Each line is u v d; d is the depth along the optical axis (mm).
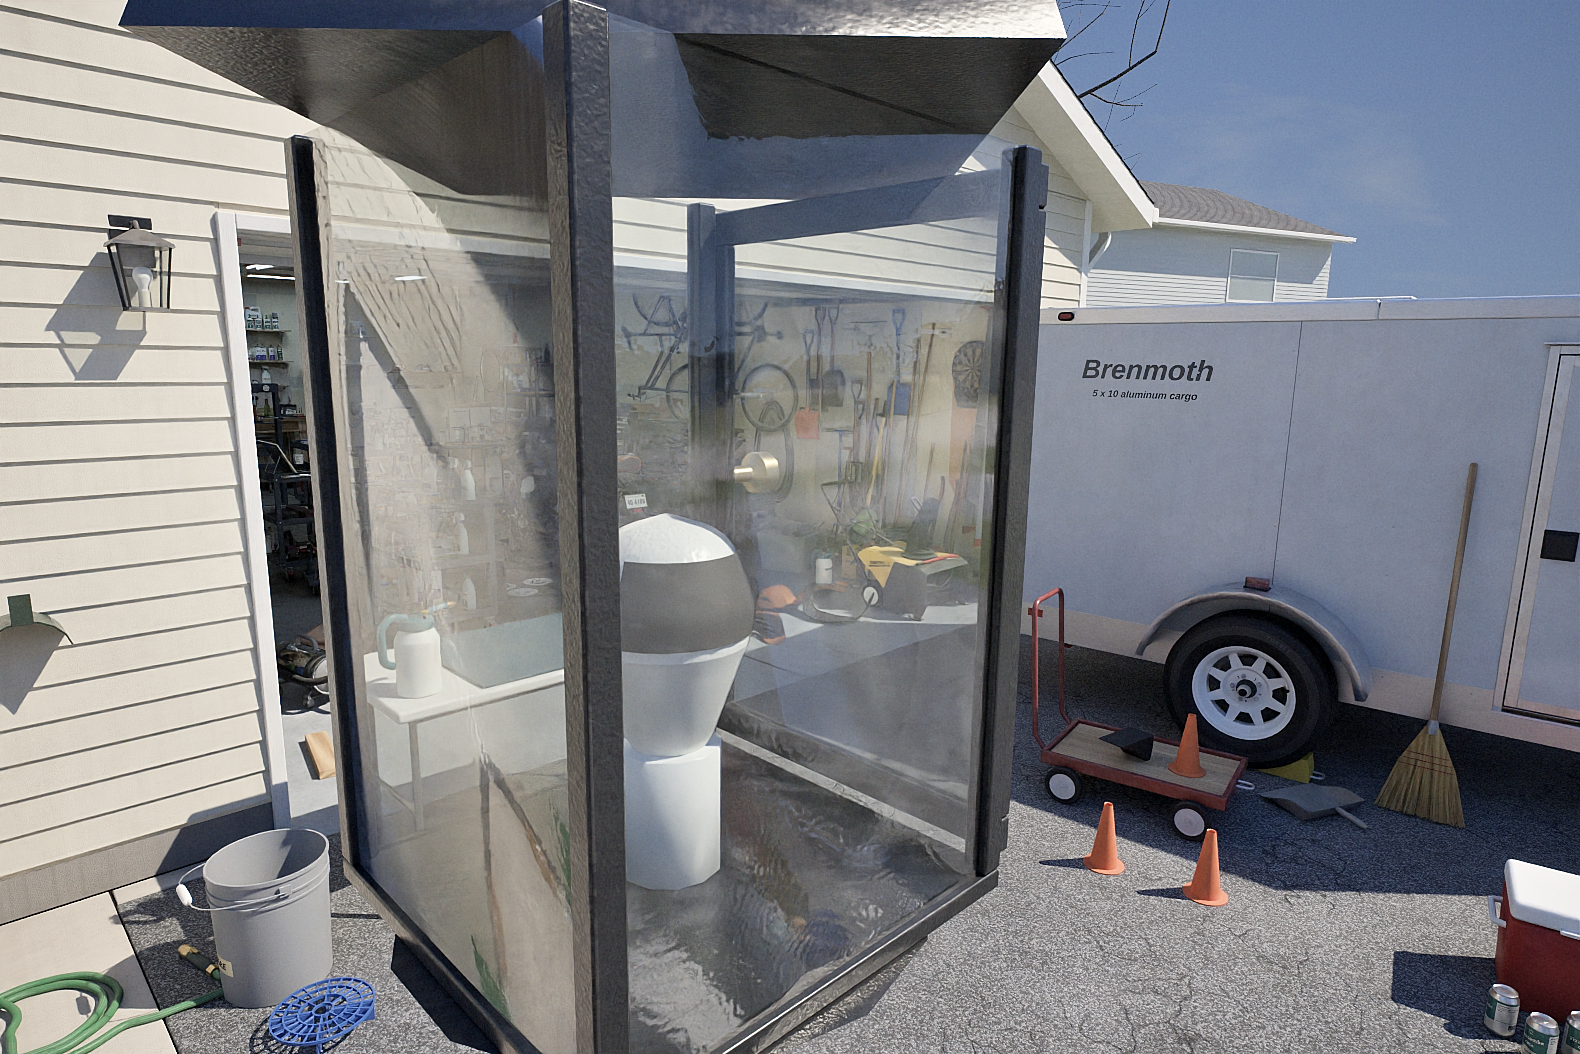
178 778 3075
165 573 2968
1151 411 4251
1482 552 3530
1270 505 3983
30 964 2620
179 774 3076
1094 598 4546
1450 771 3526
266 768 3261
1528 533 3429
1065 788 3645
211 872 2500
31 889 2841
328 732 4256
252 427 3064
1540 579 3425
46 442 2709
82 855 2922
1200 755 3738
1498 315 3402
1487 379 3450
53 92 2610
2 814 2761
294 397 12383
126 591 2898
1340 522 3821
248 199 2981
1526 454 3406
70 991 2512
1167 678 4151
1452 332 3499
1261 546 4027
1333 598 3875
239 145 2947
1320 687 3755
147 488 2897
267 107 2988
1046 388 4560
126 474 2857
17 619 2598
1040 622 4745
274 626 5895
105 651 2884
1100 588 4520
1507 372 3410
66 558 2780
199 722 3091
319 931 2537
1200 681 4103
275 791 3277
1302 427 3864
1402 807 3634
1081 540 4549
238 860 2598
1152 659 4398
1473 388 3481
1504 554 3487
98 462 2807
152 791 3025
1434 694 3563
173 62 2796
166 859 3090
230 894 2383
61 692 2821
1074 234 6621
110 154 2724
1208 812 3359
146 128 2774
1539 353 3345
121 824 2979
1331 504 3834
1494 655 3549
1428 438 3591
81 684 2854
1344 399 3754
